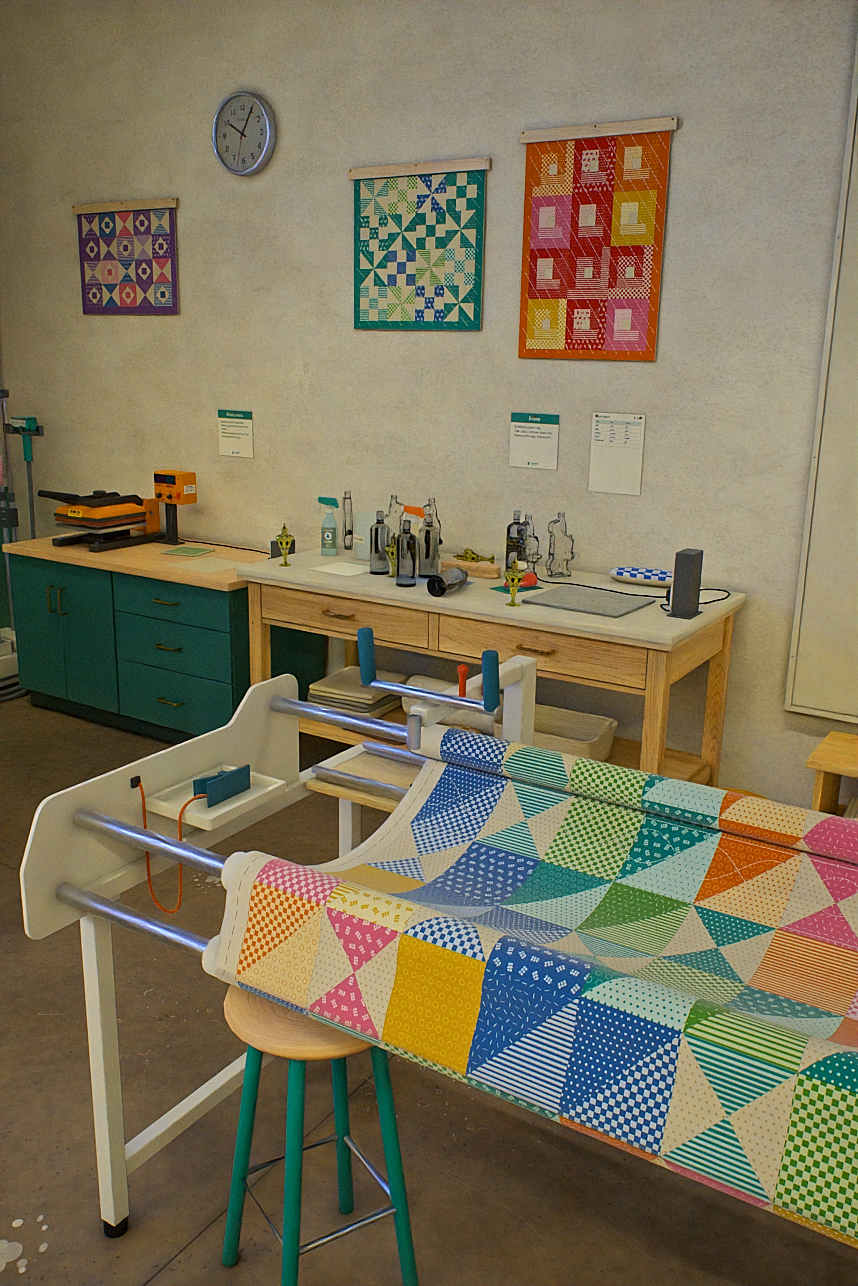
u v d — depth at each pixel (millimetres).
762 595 3964
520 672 2309
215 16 4715
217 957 1724
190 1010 2962
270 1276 2123
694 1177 1333
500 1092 1468
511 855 1962
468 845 2002
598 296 4045
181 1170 2391
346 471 4849
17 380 5902
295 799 2481
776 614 3951
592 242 4014
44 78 5331
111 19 5028
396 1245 2202
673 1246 2212
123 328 5398
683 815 1887
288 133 4640
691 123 3752
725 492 3957
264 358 4963
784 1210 1273
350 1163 2235
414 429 4613
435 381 4509
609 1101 1383
